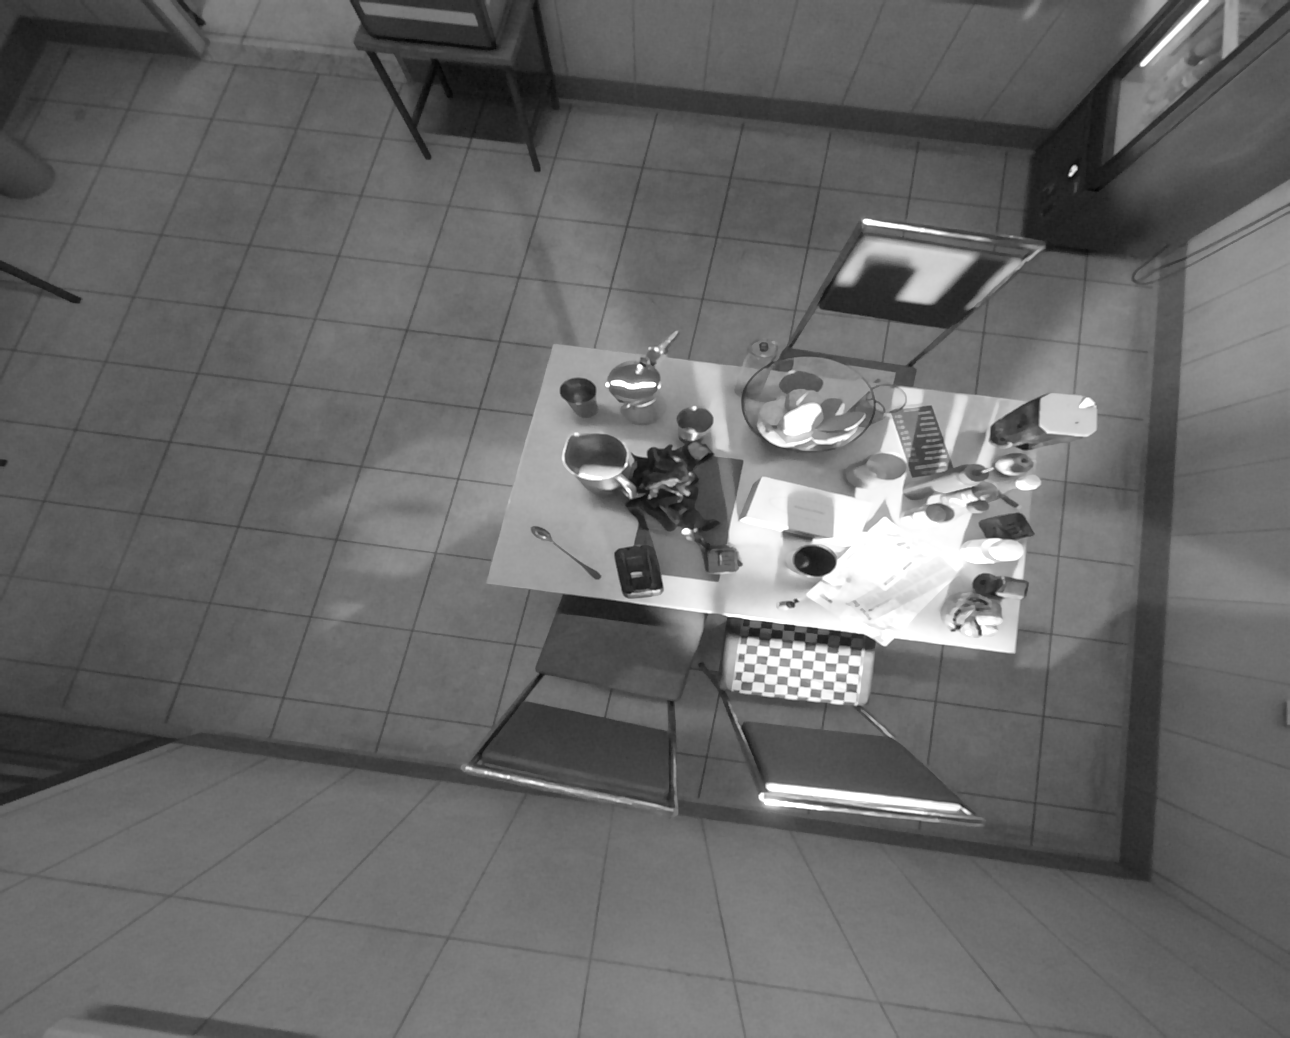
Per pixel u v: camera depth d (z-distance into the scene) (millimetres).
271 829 1093
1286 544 1240
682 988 819
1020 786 1502
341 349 1739
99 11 1794
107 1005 671
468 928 887
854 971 905
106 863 929
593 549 872
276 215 1827
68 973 708
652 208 1829
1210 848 1252
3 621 1586
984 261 877
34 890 845
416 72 1869
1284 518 1256
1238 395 1425
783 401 833
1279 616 1221
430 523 1637
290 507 1646
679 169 1856
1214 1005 937
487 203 1834
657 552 867
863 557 867
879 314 1060
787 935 975
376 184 1847
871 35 1545
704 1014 776
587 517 881
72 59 1941
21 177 1773
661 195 1838
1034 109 1706
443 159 1865
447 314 1760
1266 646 1233
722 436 906
